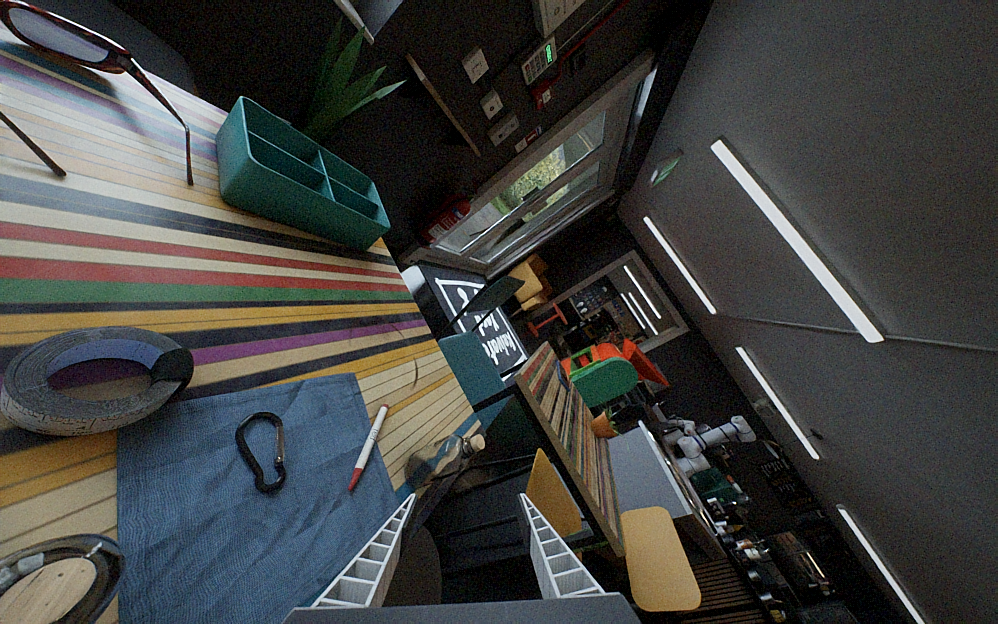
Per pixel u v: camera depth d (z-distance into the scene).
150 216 0.211
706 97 1.500
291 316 0.269
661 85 1.548
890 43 0.782
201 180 0.264
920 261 1.031
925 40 0.722
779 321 2.097
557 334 6.137
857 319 1.371
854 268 1.296
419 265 2.153
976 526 1.485
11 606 0.062
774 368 2.616
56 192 0.172
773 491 3.745
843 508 2.907
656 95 1.619
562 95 1.349
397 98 0.934
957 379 1.148
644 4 1.108
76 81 0.217
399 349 0.380
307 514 0.192
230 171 0.265
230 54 0.625
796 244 1.453
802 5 0.908
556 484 1.141
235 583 0.148
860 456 2.133
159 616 0.123
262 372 0.220
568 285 4.713
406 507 0.148
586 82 1.353
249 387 0.206
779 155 1.313
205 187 0.264
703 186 1.997
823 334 1.746
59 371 0.138
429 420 0.352
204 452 0.166
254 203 0.284
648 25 1.222
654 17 1.197
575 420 0.937
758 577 2.096
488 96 1.106
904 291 1.146
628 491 1.601
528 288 3.586
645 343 4.395
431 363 0.425
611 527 0.671
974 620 1.972
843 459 2.396
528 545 0.131
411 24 0.763
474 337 1.272
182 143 0.268
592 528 0.714
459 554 1.037
